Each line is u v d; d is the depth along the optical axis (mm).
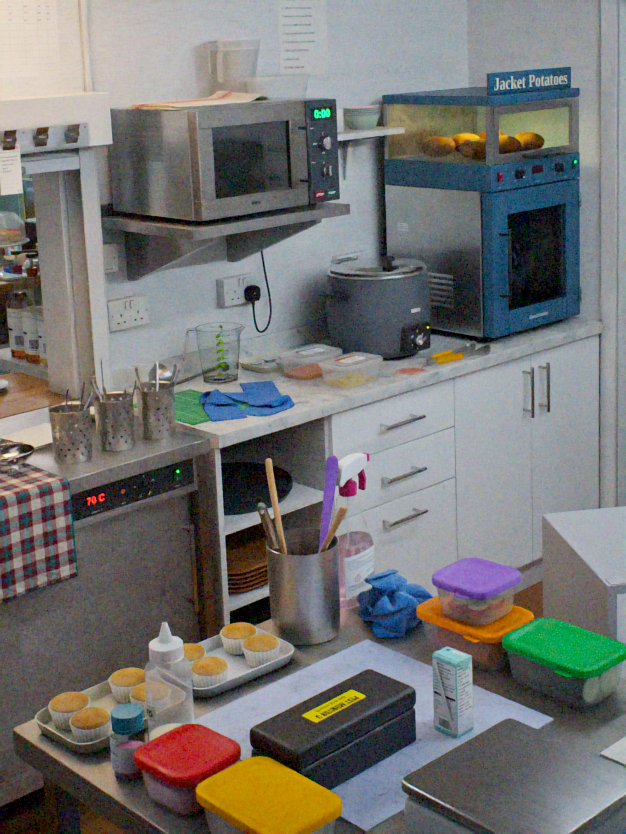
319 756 1828
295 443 3949
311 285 4510
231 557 3858
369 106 4460
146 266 3915
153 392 3477
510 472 4420
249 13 4195
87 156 3754
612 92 4460
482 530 4356
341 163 4536
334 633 2326
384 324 4149
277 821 1680
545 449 4536
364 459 2452
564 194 4500
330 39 4439
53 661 3310
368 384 3958
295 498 3844
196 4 4053
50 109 3559
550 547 2960
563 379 4559
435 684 1992
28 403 3902
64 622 3318
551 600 2980
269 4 4245
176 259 3802
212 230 3621
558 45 4605
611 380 4653
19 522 3132
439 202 4413
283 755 1813
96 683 3407
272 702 2109
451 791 1704
